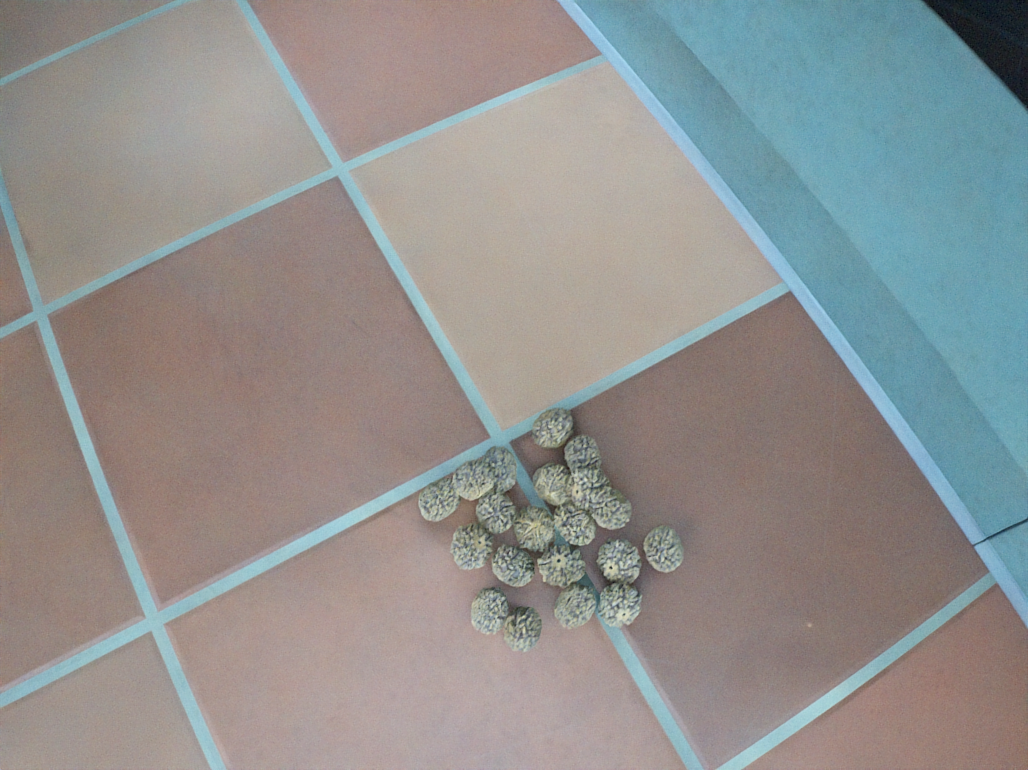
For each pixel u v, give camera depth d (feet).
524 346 1.541
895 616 1.362
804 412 1.501
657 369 1.528
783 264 1.578
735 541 1.410
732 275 1.606
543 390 1.509
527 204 1.658
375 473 1.446
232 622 1.345
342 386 1.505
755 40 1.030
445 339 1.543
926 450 1.433
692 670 1.328
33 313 1.553
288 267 1.596
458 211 1.649
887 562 1.397
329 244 1.617
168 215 1.640
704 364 1.533
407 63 1.796
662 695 1.313
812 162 1.047
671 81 1.637
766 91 1.061
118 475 1.435
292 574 1.377
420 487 1.438
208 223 1.633
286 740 1.277
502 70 1.791
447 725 1.292
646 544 1.360
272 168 1.684
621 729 1.292
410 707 1.301
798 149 1.060
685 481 1.449
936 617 1.361
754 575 1.388
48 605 1.345
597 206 1.659
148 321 1.549
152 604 1.352
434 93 1.763
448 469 1.451
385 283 1.586
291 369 1.516
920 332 1.313
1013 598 1.359
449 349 1.536
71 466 1.439
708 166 1.655
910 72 0.825
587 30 1.824
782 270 1.591
